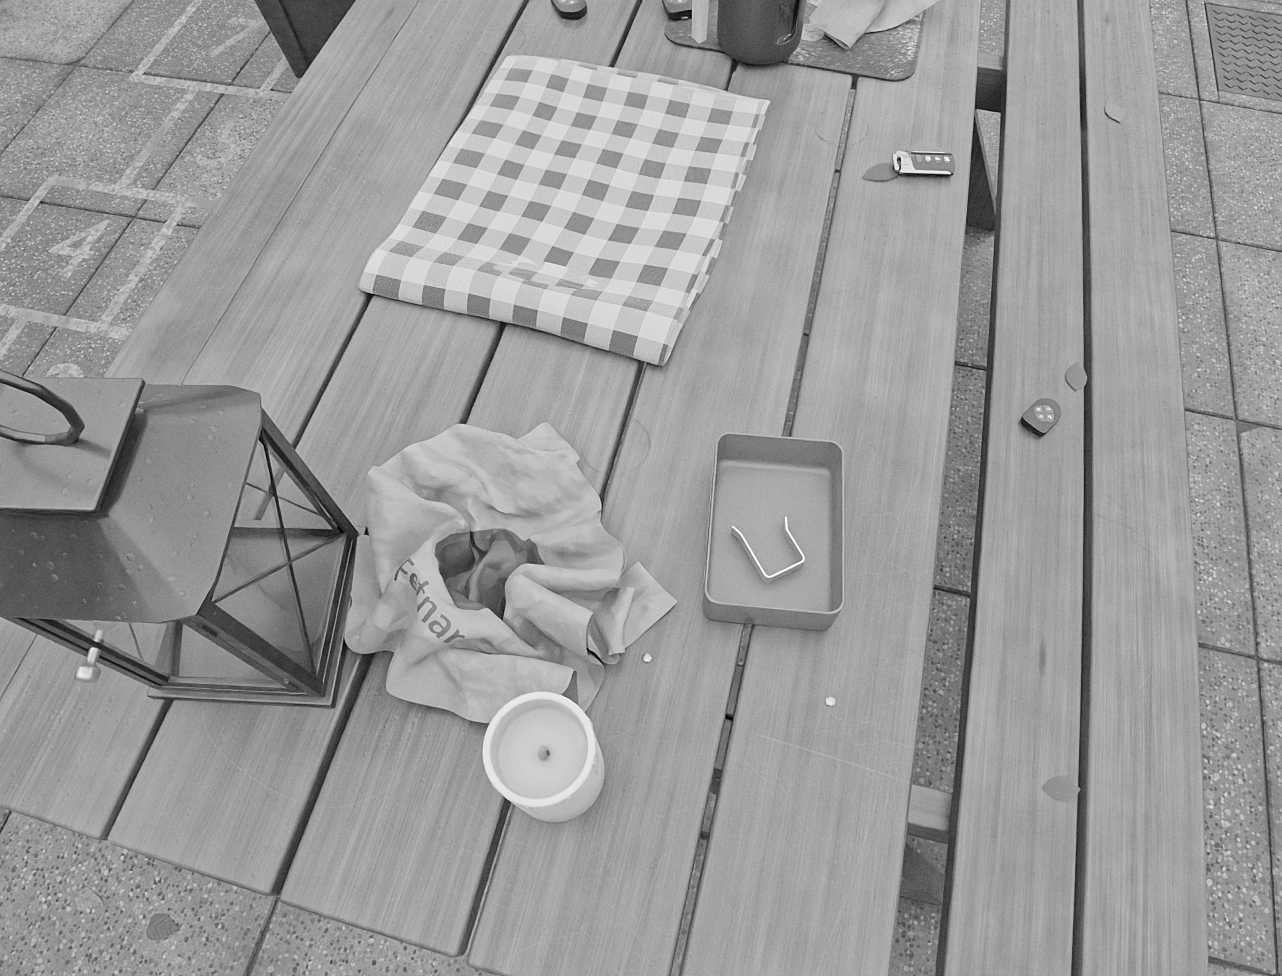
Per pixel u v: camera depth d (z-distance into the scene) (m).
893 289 0.801
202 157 2.009
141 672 0.585
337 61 1.463
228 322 0.806
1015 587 0.973
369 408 0.754
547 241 0.835
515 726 0.546
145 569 0.434
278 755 0.613
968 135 0.899
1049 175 1.284
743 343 0.776
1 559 0.435
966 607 1.426
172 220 1.911
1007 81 1.391
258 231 1.273
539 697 0.531
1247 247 1.787
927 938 1.195
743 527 0.686
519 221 0.849
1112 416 1.077
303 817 0.599
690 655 0.641
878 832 0.578
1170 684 0.914
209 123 2.068
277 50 2.198
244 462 0.483
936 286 0.801
